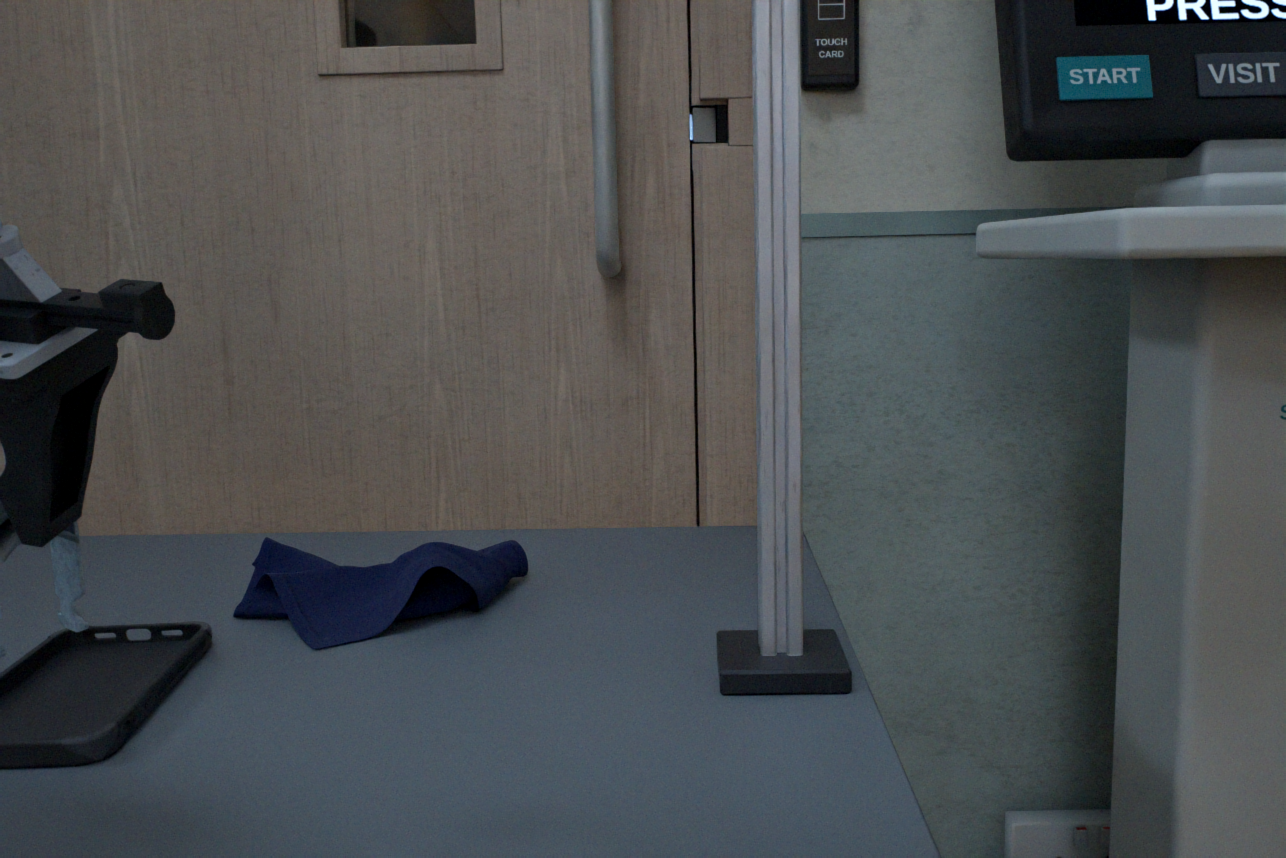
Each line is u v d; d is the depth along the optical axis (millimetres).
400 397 1025
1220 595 743
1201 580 742
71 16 981
